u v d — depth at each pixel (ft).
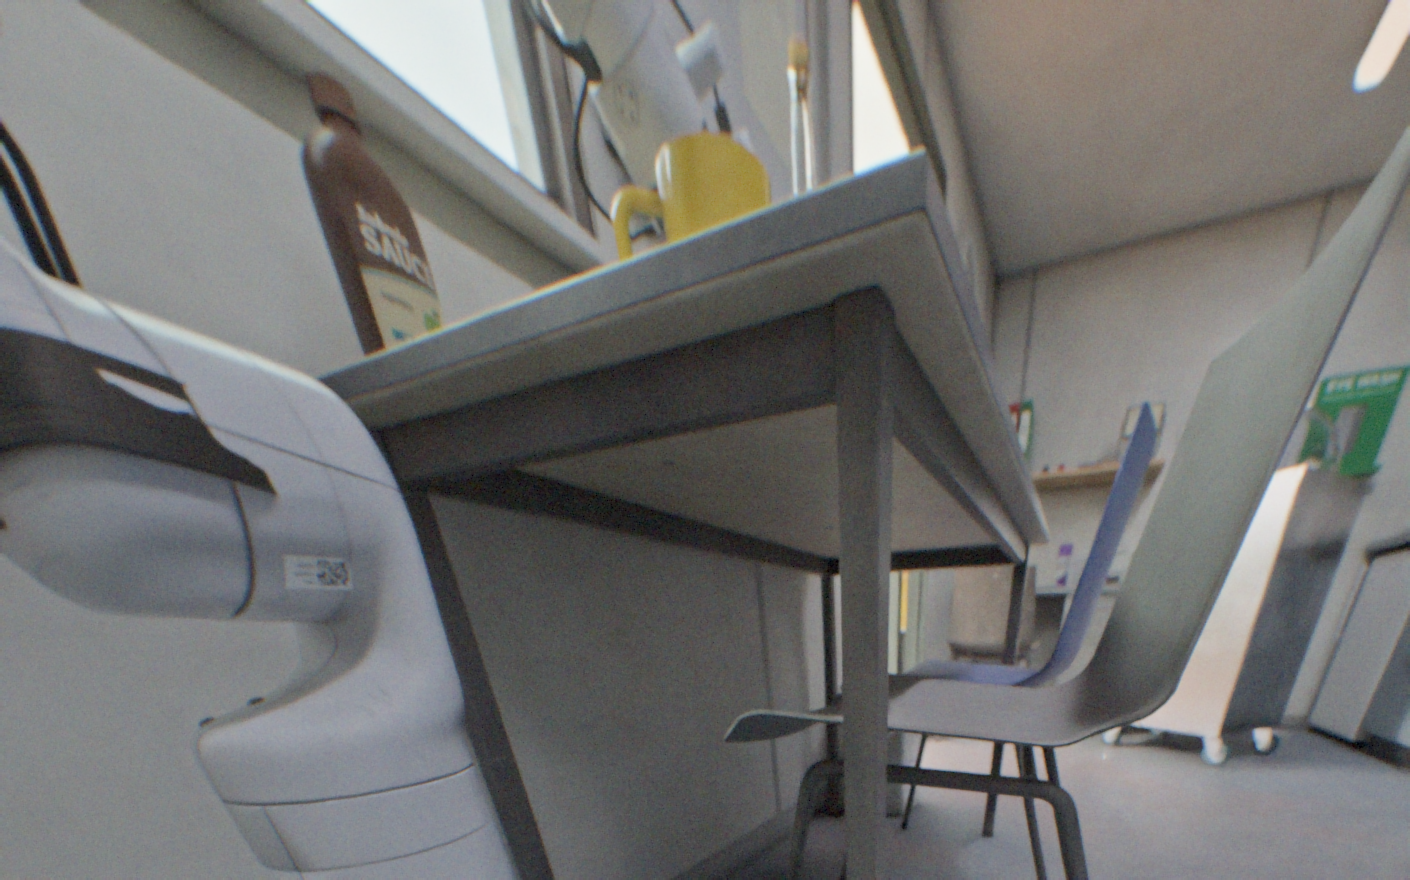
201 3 1.228
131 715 1.320
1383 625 7.376
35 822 1.219
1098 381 8.460
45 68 1.085
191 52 1.242
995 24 4.876
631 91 1.216
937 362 1.170
